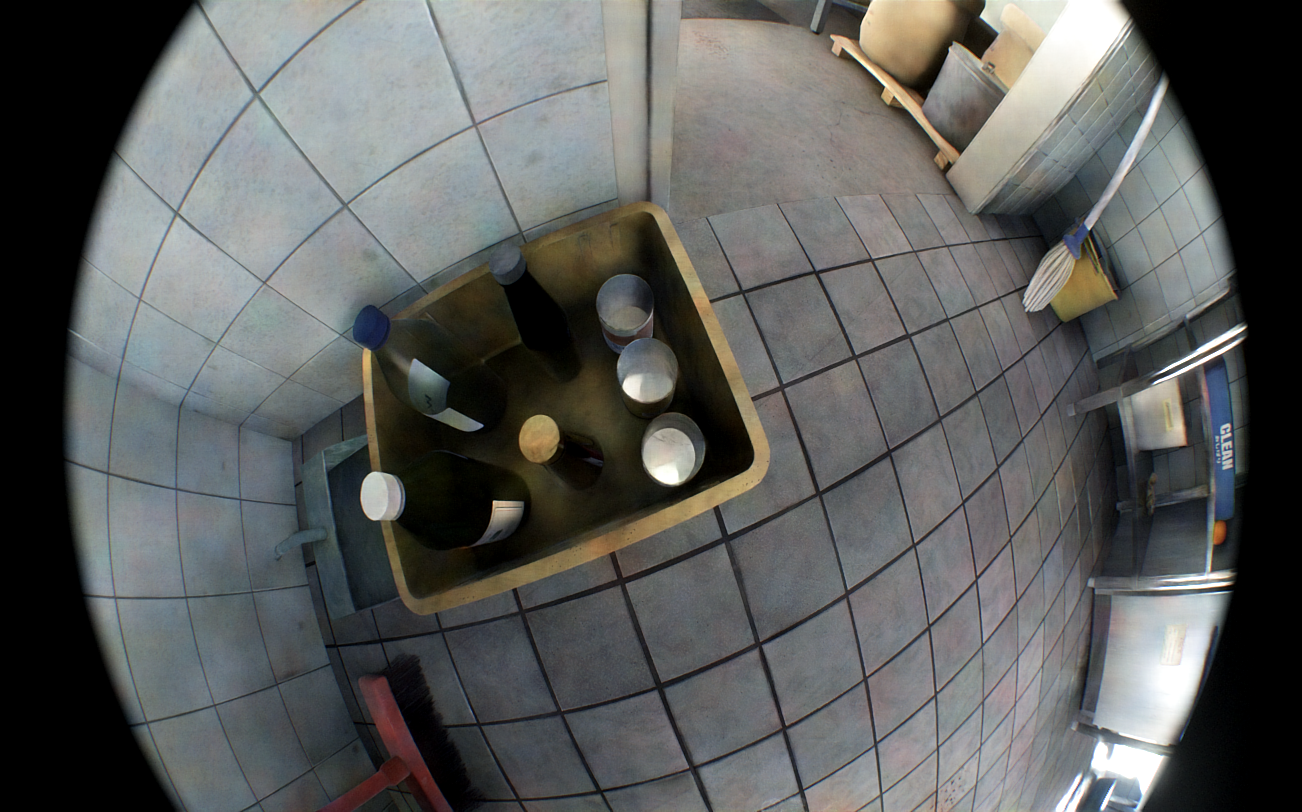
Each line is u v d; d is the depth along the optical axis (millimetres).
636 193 384
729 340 509
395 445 341
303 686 279
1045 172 409
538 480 456
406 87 149
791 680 412
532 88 209
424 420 424
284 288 217
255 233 142
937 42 438
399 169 212
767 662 419
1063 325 579
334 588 346
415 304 340
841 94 689
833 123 645
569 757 380
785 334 514
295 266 209
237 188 94
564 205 355
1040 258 632
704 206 560
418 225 279
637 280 434
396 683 340
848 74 731
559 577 439
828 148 618
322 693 315
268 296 206
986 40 368
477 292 367
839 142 628
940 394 505
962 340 530
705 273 531
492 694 396
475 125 218
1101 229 361
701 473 463
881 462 478
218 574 187
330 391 417
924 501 465
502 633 418
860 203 585
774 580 442
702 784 373
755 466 312
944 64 451
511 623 421
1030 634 399
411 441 378
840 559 450
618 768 378
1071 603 402
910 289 546
